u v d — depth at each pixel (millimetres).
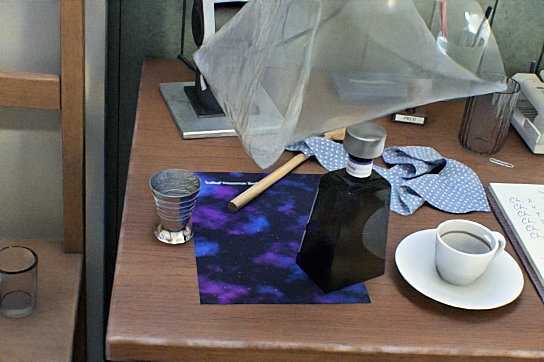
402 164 1144
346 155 1157
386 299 923
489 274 968
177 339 838
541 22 1380
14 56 1298
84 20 1226
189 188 972
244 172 1106
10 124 1359
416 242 990
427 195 1086
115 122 1429
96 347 1626
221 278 921
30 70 1312
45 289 1325
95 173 1418
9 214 1451
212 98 1195
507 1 1356
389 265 973
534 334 900
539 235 1036
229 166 1114
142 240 964
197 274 923
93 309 1575
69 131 1293
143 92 1260
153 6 1324
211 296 895
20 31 1277
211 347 841
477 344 878
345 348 855
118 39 1350
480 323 906
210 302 887
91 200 1446
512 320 916
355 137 842
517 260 1008
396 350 861
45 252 1400
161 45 1360
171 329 849
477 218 1074
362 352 858
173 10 1330
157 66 1337
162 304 878
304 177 1109
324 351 854
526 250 1012
